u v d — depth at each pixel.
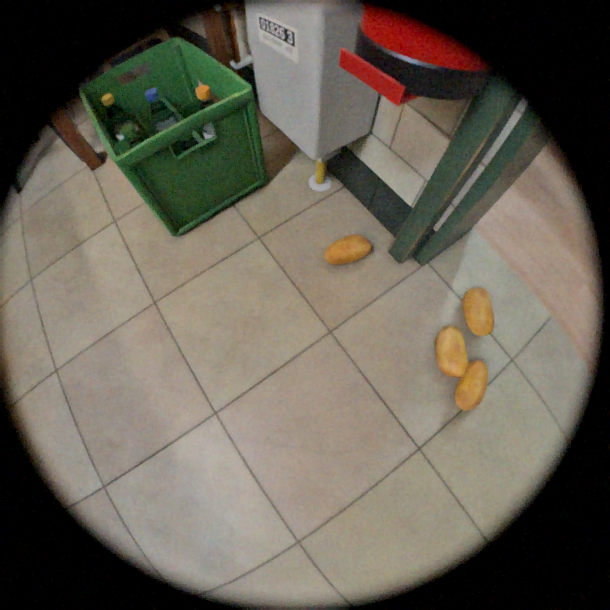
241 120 0.529
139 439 0.533
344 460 0.513
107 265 0.668
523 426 0.515
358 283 0.632
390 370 0.566
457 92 0.225
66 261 0.678
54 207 0.745
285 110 0.460
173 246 0.679
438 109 0.371
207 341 0.597
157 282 0.648
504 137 0.313
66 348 0.600
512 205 0.697
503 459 0.497
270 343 0.592
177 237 0.687
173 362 0.584
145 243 0.685
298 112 0.432
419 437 0.521
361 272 0.641
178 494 0.497
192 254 0.670
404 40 0.196
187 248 0.676
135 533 0.469
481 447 0.508
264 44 0.381
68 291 0.649
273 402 0.553
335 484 0.499
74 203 0.744
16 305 0.641
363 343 0.586
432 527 0.463
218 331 0.604
